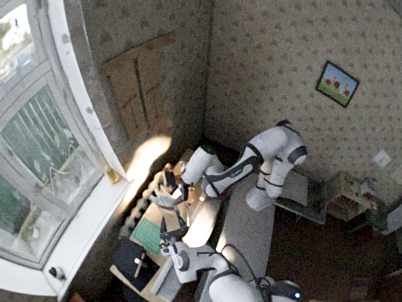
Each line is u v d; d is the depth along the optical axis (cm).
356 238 146.1
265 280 54.1
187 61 123.1
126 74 69.2
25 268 36.8
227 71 159.1
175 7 77.9
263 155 59.6
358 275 106.4
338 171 158.9
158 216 109.1
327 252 143.8
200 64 147.8
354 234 151.2
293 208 157.8
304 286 121.5
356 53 73.3
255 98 164.8
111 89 66.8
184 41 105.9
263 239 98.6
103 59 54.6
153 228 103.0
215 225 175.0
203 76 166.7
